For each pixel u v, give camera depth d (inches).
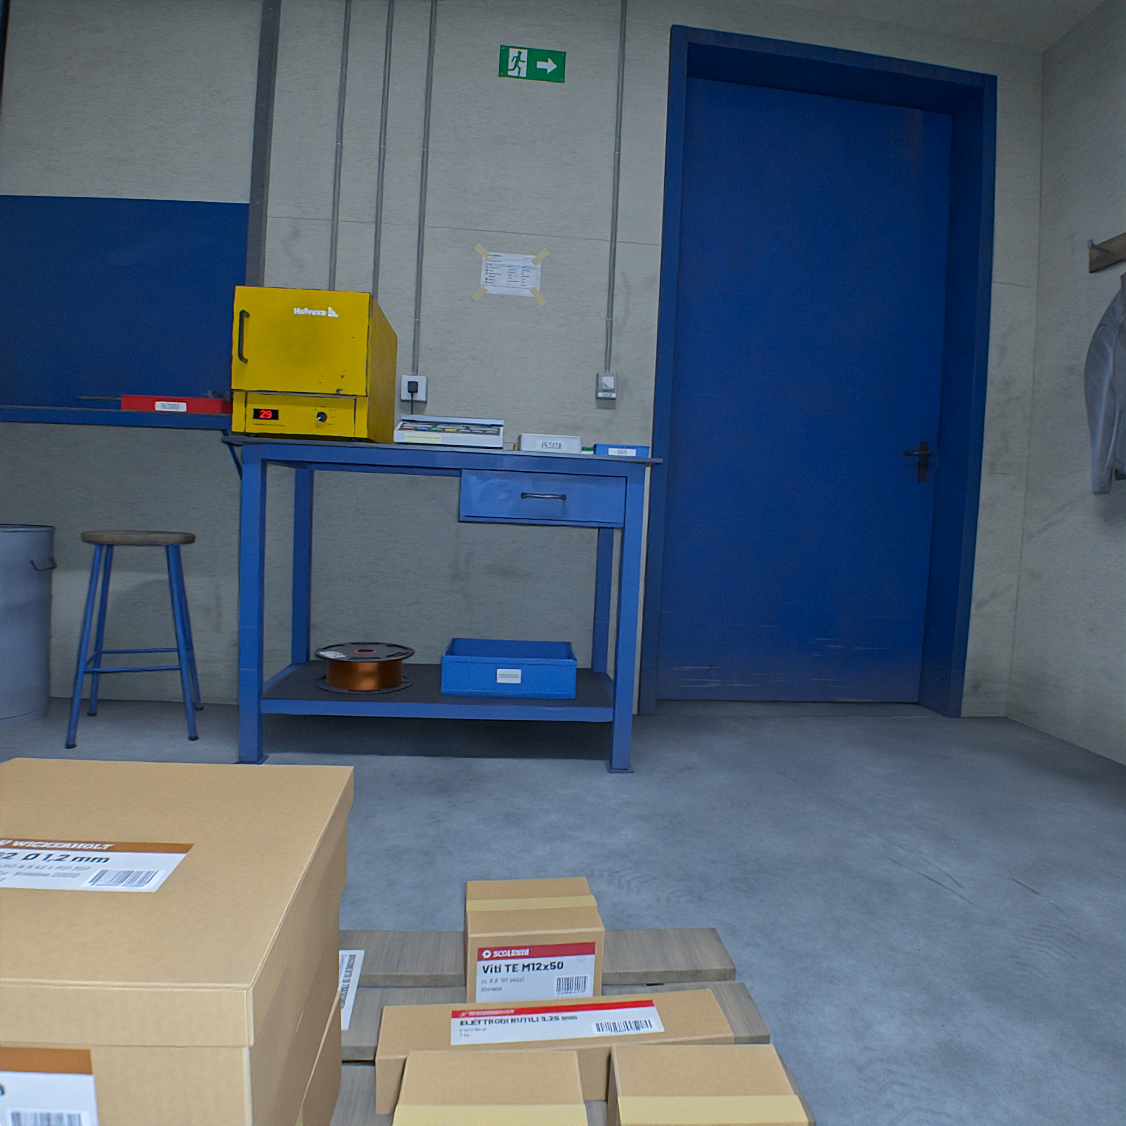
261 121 90.10
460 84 94.08
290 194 92.98
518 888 35.64
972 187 103.39
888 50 99.35
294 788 24.28
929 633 112.06
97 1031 13.63
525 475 75.64
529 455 73.88
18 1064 13.60
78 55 88.88
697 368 106.76
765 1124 18.39
